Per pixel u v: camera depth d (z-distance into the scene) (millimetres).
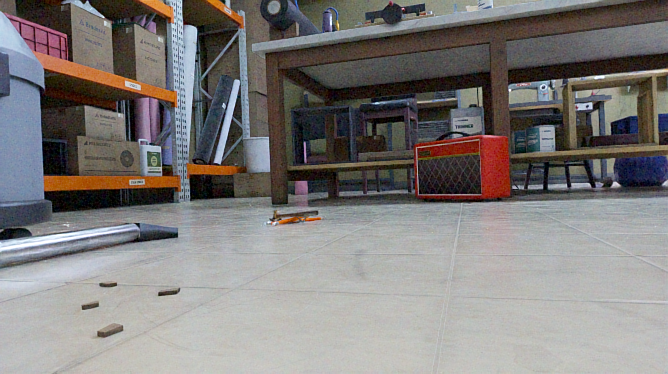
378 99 3900
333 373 219
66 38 2472
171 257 619
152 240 843
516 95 4452
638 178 2646
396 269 470
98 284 456
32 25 2280
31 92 766
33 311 360
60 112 2623
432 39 2023
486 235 714
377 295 365
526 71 2815
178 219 1415
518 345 245
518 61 2641
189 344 268
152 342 275
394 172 4832
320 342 262
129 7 3224
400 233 789
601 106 3763
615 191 2121
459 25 1977
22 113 736
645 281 375
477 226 851
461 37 1985
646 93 1898
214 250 671
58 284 465
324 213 1411
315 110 2374
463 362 225
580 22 1842
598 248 547
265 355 246
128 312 345
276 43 2190
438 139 1905
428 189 1909
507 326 277
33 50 2289
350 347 252
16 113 723
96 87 2980
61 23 2530
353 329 283
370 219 1112
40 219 755
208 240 805
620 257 484
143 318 327
